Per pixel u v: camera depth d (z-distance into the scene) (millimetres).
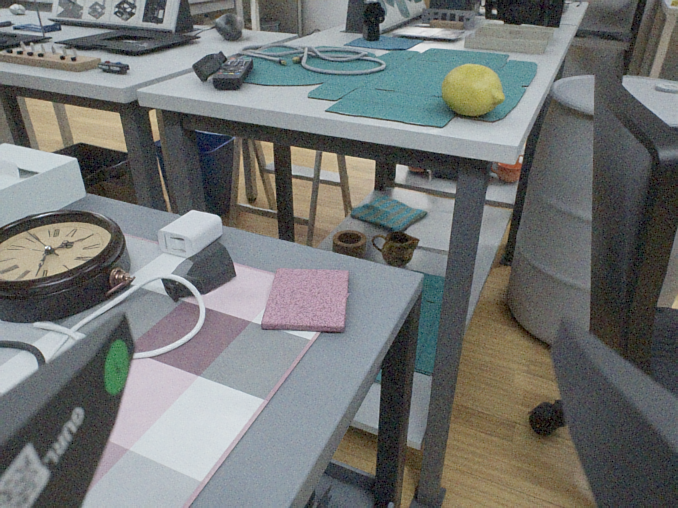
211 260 486
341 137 807
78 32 1435
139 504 311
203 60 963
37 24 1547
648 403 84
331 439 360
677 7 2733
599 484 94
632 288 664
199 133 2375
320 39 1385
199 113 893
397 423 601
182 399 381
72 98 1066
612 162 681
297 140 875
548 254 1504
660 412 82
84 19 1505
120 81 977
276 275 504
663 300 1476
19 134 2036
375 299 489
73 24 1541
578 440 100
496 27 1430
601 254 789
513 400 1447
